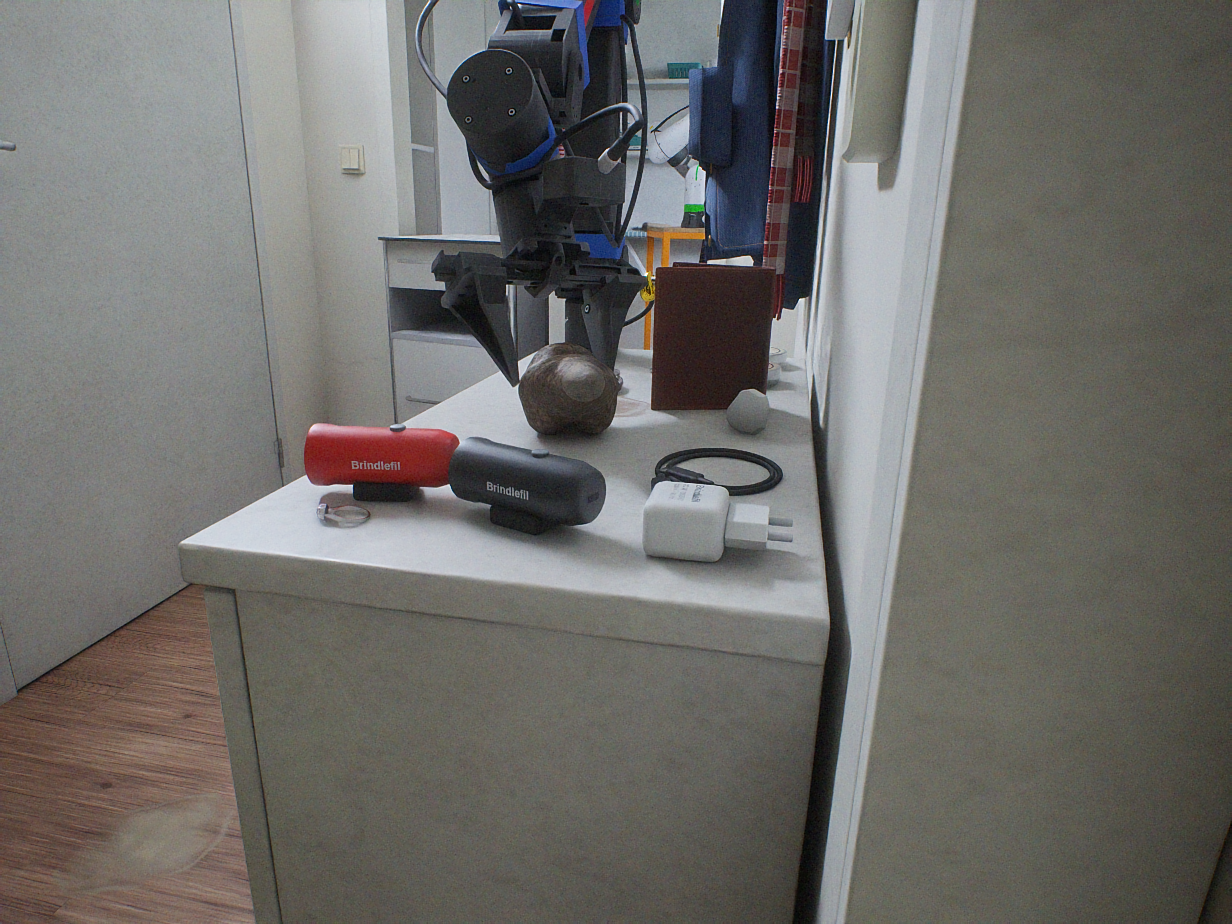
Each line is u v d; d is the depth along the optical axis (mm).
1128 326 163
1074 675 188
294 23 2278
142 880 1163
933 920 217
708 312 632
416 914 424
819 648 323
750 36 1103
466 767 386
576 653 353
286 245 2341
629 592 339
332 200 2412
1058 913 208
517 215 580
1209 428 166
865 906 220
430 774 392
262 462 2313
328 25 2259
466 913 415
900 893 216
